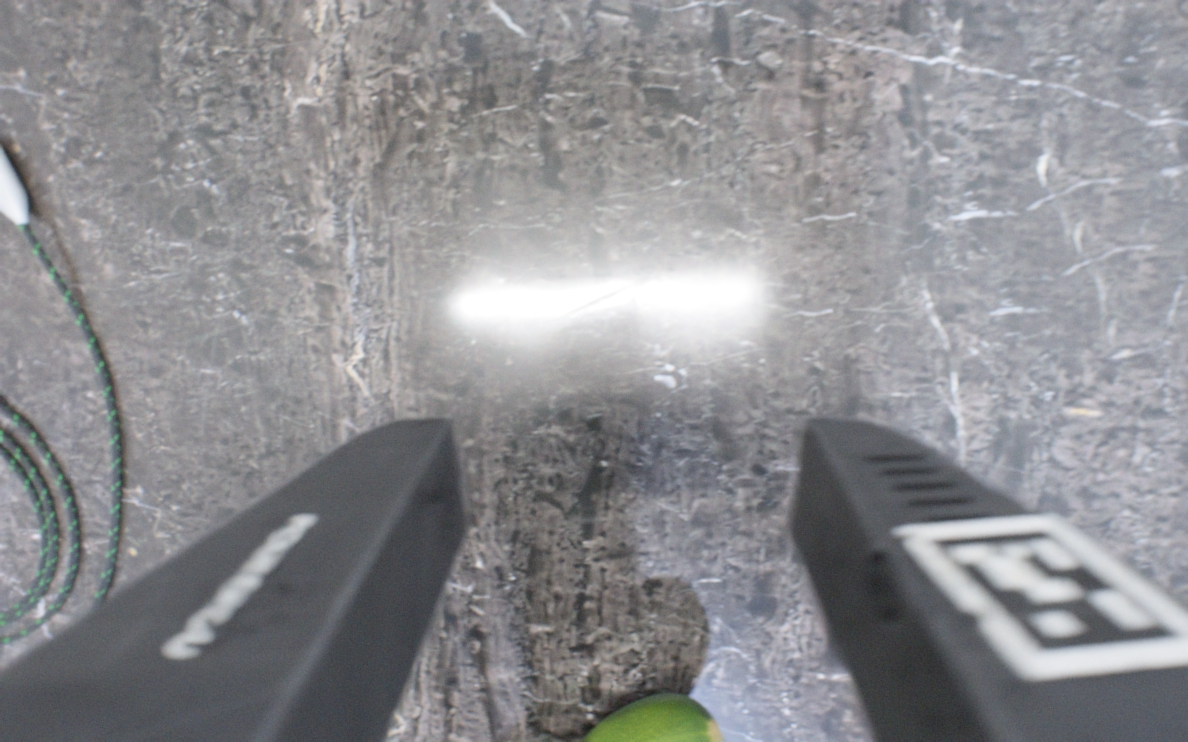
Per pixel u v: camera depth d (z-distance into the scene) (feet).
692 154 0.818
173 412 0.945
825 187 0.808
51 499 0.985
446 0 0.818
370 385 0.909
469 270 0.869
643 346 0.862
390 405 0.910
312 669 0.178
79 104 0.887
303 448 0.934
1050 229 0.790
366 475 0.273
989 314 0.813
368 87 0.845
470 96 0.834
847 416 0.850
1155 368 0.803
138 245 0.910
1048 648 0.171
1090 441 0.824
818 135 0.800
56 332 0.944
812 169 0.807
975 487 0.247
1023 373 0.820
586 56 0.812
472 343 0.885
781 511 0.878
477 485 0.916
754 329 0.844
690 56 0.800
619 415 0.880
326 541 0.230
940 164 0.791
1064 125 0.771
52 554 0.989
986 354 0.820
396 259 0.877
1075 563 0.202
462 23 0.821
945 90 0.778
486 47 0.822
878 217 0.808
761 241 0.826
